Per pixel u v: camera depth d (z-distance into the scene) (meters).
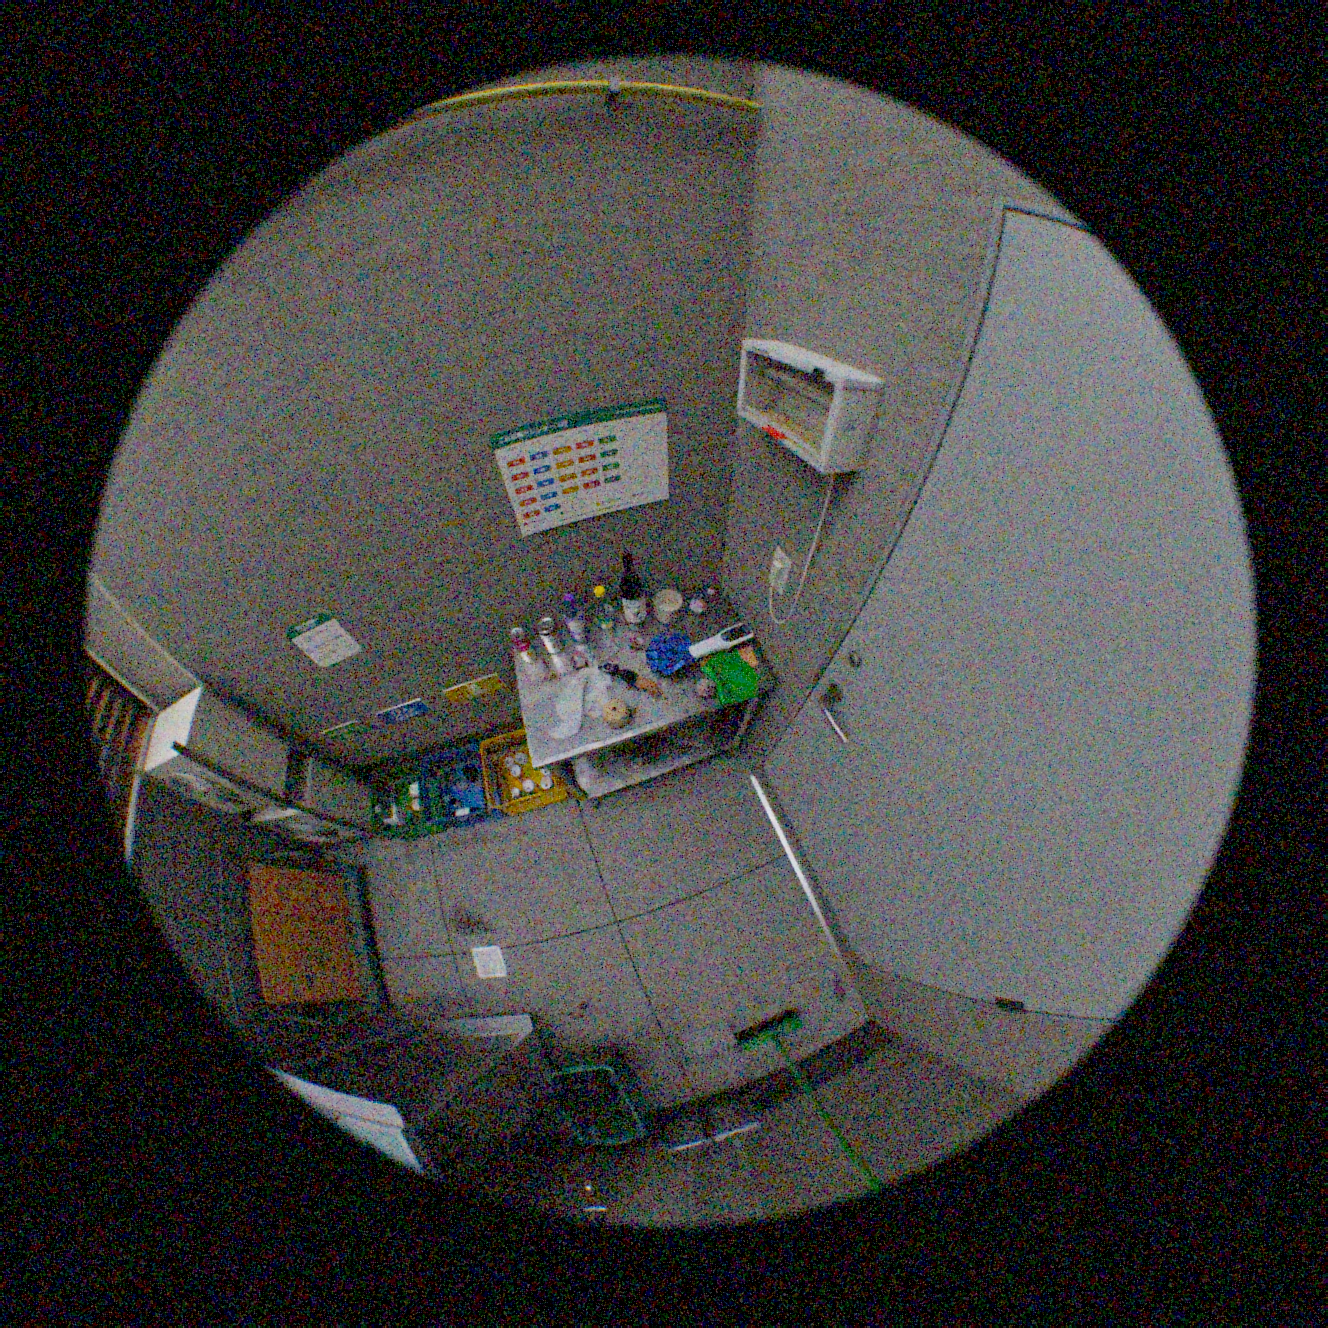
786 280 0.465
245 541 0.491
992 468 0.319
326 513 0.590
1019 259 0.127
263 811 0.891
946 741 0.527
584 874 1.421
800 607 0.898
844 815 0.941
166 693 0.506
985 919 0.424
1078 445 0.194
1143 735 0.175
